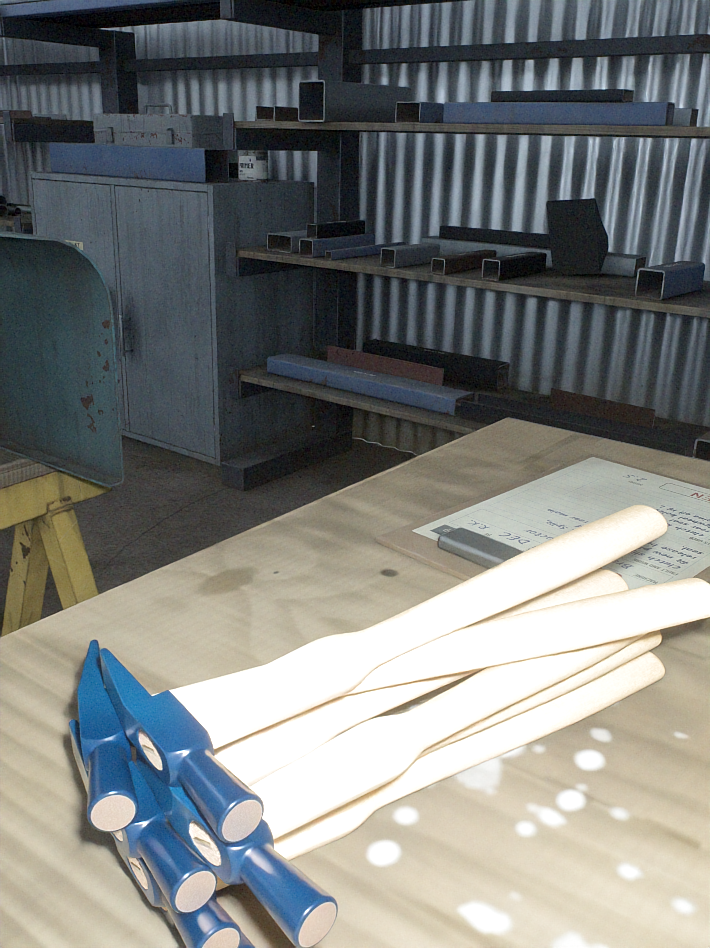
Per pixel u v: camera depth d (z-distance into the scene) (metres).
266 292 3.012
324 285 3.130
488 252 2.498
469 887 0.300
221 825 0.238
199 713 0.275
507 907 0.292
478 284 2.257
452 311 3.106
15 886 0.296
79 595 1.211
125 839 0.269
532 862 0.311
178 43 3.548
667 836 0.324
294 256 2.616
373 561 0.529
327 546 0.547
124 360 3.194
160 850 0.259
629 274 2.373
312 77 3.202
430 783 0.339
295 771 0.273
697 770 0.359
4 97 4.305
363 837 0.320
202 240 2.808
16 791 0.338
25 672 0.412
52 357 1.073
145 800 0.277
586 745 0.372
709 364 2.614
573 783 0.350
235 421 3.035
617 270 2.390
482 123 2.203
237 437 3.060
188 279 2.891
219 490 2.958
